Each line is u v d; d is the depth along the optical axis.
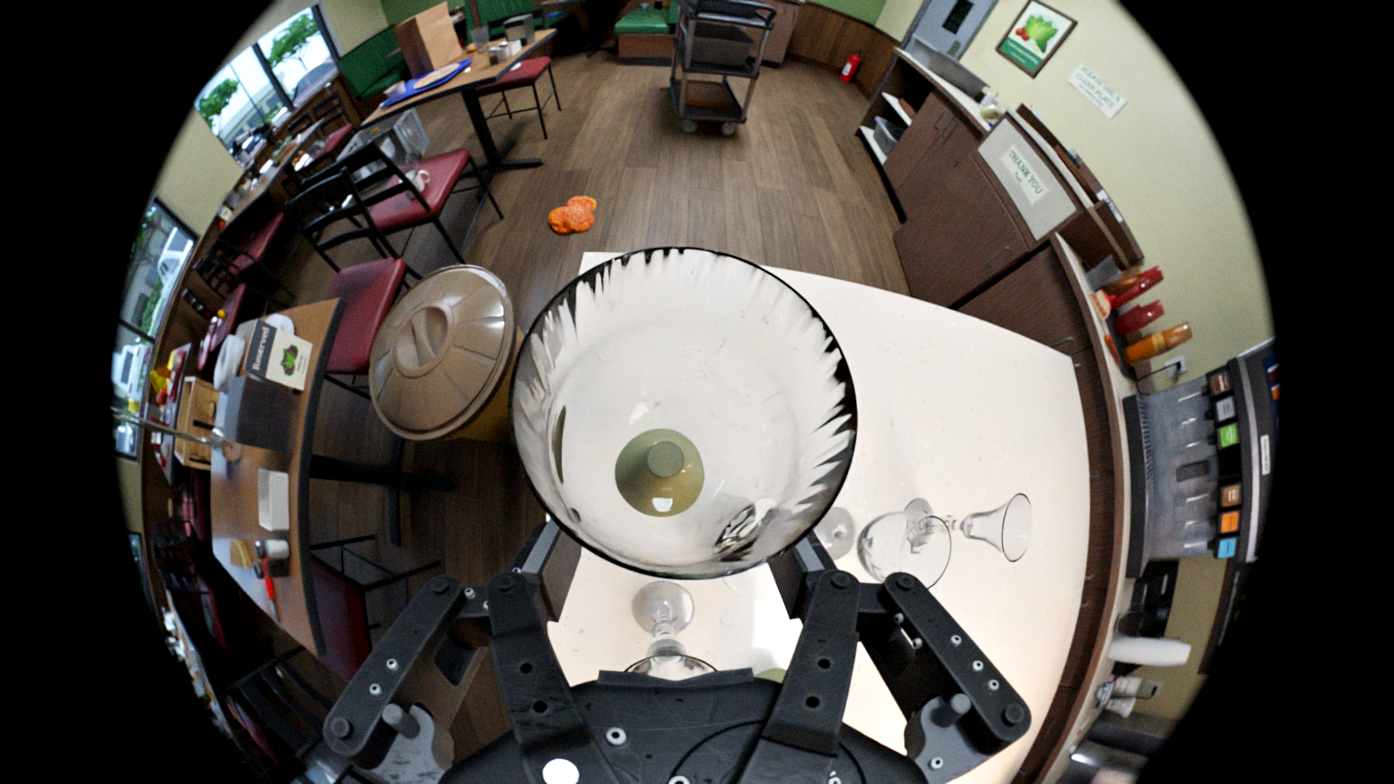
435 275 0.663
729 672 0.050
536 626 0.052
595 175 1.423
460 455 1.022
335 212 0.449
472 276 0.658
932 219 1.213
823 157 1.713
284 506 0.254
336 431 0.932
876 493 0.365
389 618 0.779
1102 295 0.434
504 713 0.763
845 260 1.460
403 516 0.919
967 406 0.419
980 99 0.993
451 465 1.007
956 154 1.002
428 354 0.563
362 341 0.610
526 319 1.183
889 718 0.279
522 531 0.992
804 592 0.080
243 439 0.171
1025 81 0.587
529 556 0.080
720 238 1.388
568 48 2.008
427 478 0.941
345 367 0.587
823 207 1.551
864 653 0.309
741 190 1.498
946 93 0.861
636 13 1.590
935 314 0.456
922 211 1.273
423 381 0.555
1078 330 0.549
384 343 0.569
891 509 0.362
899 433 0.389
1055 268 0.605
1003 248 0.829
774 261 1.392
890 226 1.608
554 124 1.538
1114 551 0.322
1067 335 0.598
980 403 0.426
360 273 0.653
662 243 1.343
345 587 0.443
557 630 0.283
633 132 1.560
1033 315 0.739
